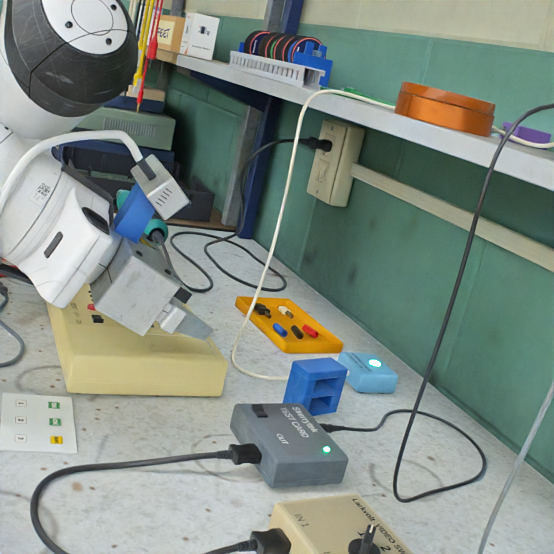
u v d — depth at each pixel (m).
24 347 0.695
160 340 0.691
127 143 0.548
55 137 0.522
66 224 0.515
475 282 0.807
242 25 1.482
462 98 0.593
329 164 1.038
